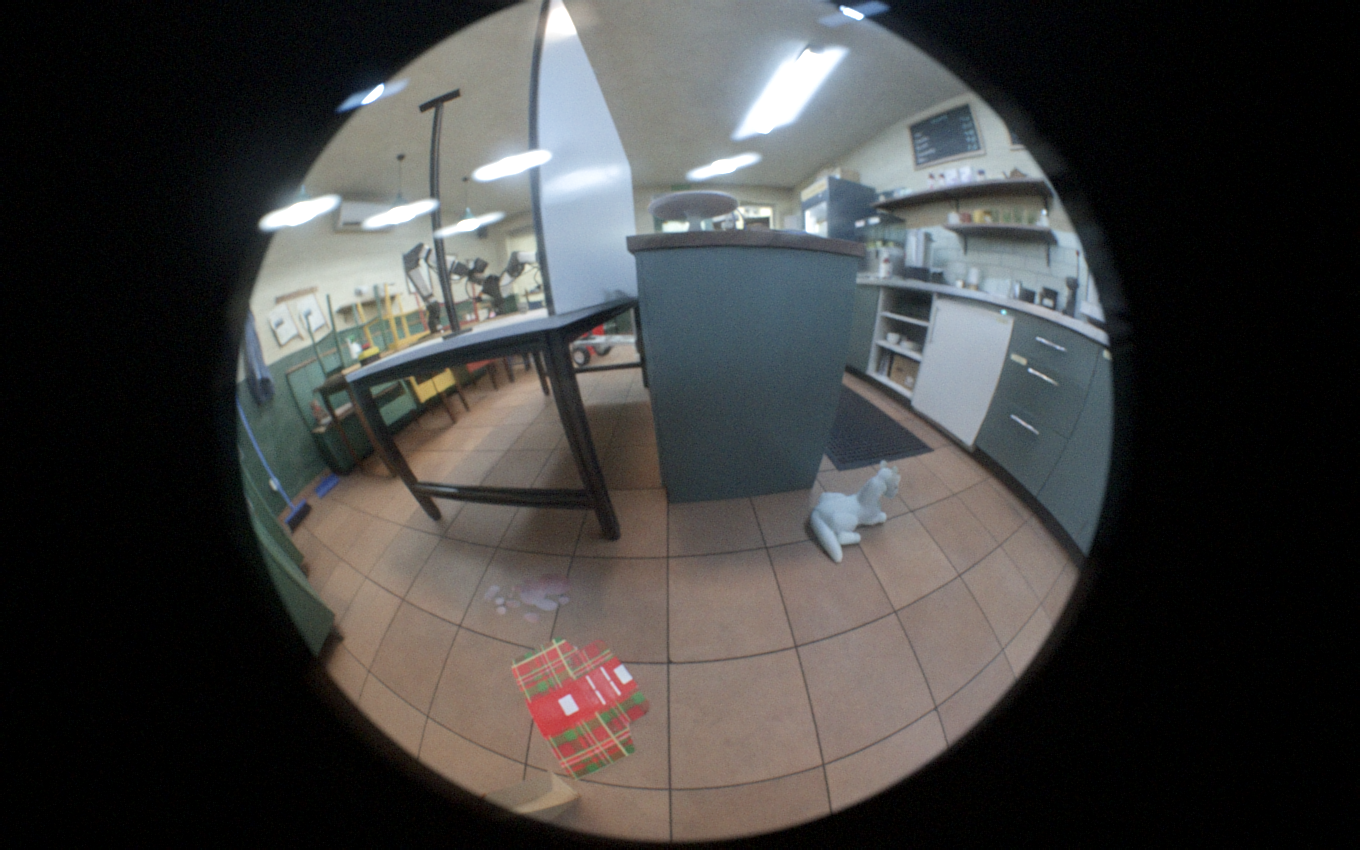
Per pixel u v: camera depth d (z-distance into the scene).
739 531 0.806
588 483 0.668
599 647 0.476
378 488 0.954
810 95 0.958
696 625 0.535
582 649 0.468
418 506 0.883
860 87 0.667
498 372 3.073
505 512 0.909
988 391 0.737
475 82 0.495
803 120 1.337
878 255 1.569
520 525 0.852
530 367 3.085
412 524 0.776
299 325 0.632
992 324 0.656
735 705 0.335
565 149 0.386
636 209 3.367
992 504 0.588
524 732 0.237
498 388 2.424
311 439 0.818
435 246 0.373
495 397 2.179
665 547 0.774
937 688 0.187
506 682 0.347
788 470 0.887
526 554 0.736
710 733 0.279
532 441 1.419
